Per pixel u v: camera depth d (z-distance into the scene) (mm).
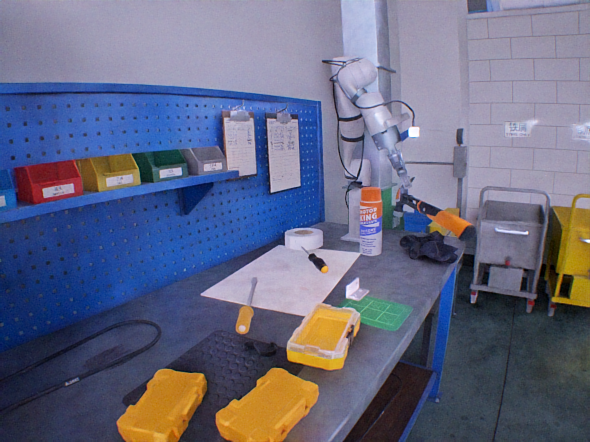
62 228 760
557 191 2592
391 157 852
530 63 2483
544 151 2592
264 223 1410
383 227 1763
